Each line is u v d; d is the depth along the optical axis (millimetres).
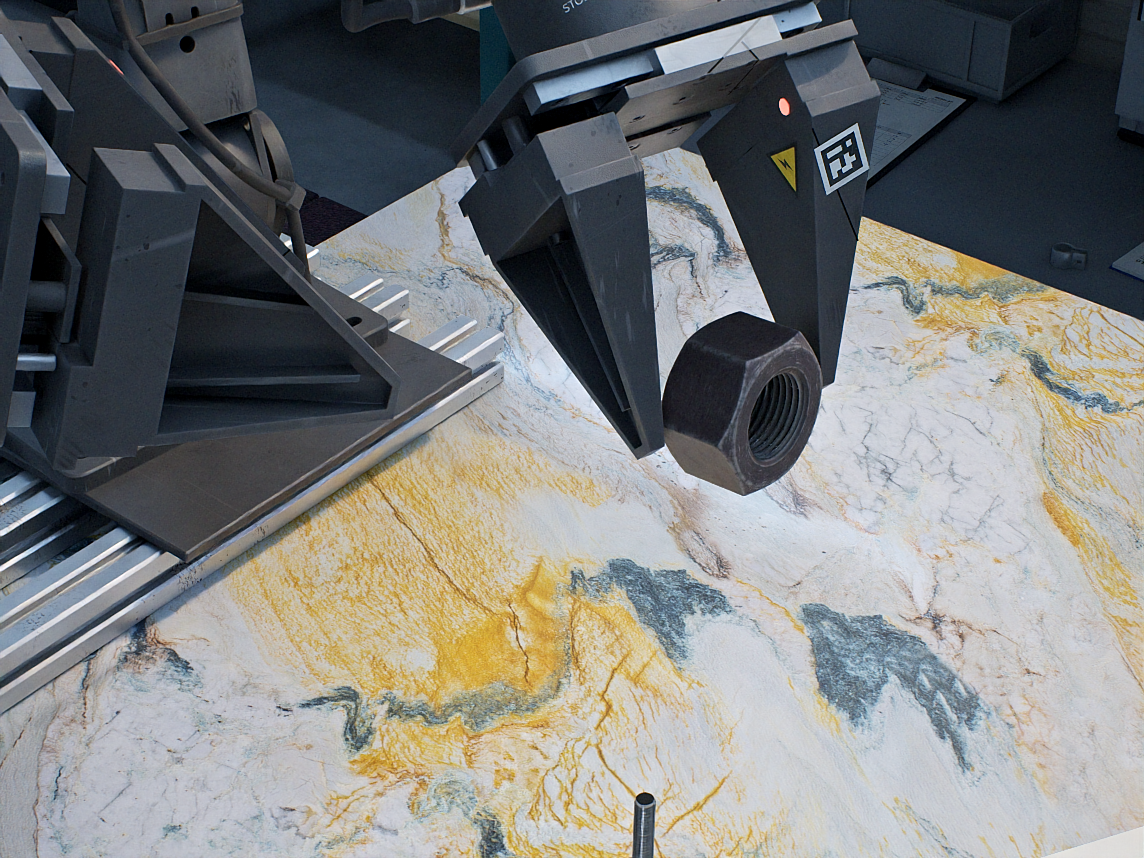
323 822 864
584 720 913
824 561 1002
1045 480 1055
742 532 1019
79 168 565
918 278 1209
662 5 623
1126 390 1120
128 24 896
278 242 601
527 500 1038
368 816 867
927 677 937
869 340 1156
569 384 1120
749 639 957
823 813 870
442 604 975
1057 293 1197
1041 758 897
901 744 903
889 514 1032
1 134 480
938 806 874
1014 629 964
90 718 912
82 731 905
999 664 945
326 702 921
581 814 869
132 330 490
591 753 897
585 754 897
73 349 495
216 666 939
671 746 901
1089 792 881
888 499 1042
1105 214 2590
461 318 1114
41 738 902
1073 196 2626
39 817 865
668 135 670
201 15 921
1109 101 2835
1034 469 1062
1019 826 865
